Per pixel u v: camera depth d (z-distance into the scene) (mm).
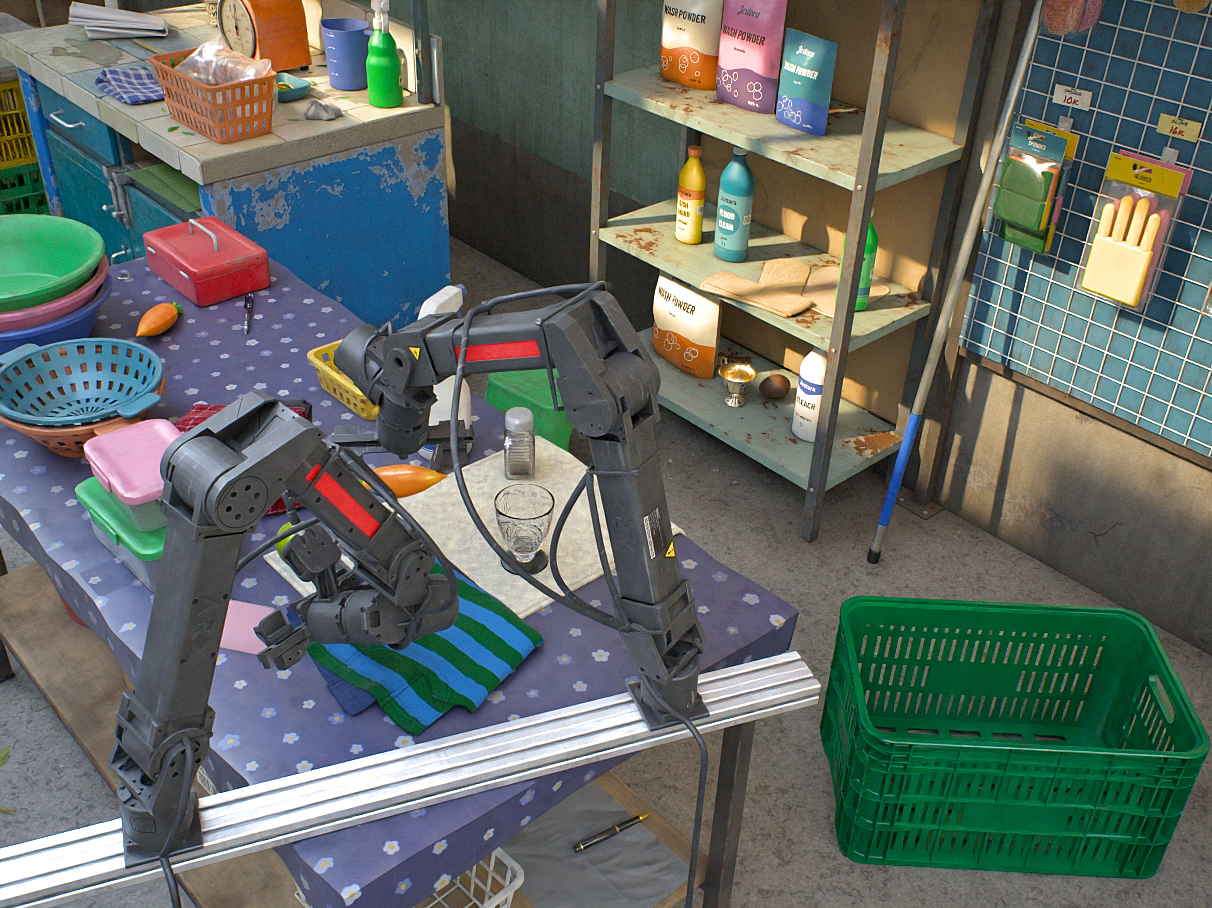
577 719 1353
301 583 1565
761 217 3132
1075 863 2165
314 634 1345
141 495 1483
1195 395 2415
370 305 3086
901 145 2601
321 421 1881
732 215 2885
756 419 3058
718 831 1784
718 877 1828
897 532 2965
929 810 2112
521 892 1821
